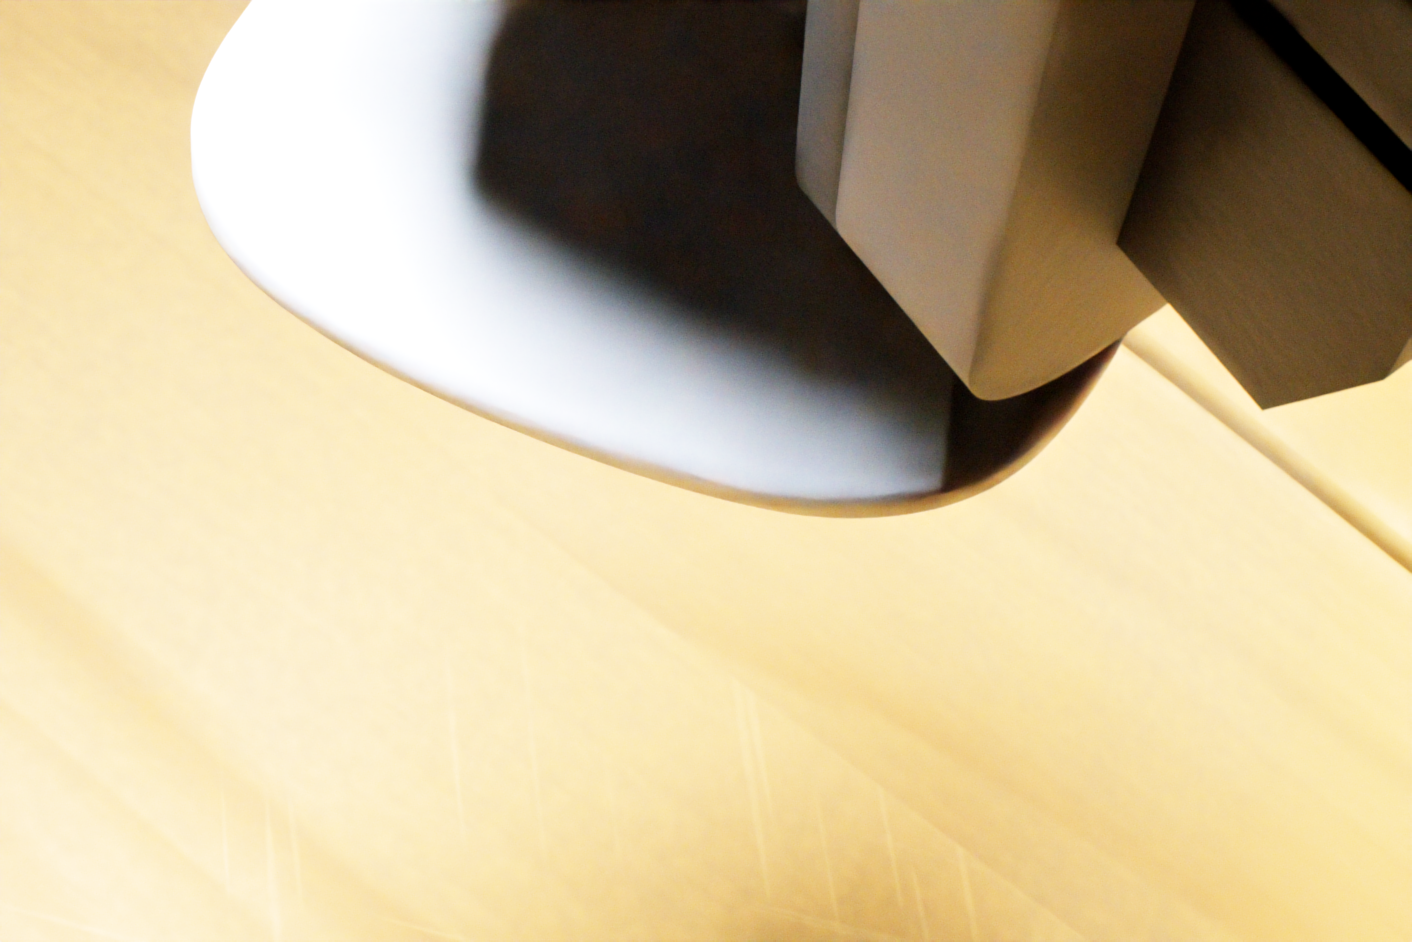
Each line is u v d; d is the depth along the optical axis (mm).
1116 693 175
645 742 161
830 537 173
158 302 164
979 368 53
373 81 70
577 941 153
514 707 159
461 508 164
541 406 68
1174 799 173
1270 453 194
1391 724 183
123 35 172
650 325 69
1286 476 191
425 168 70
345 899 149
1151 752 174
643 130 69
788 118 69
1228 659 180
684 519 170
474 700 158
